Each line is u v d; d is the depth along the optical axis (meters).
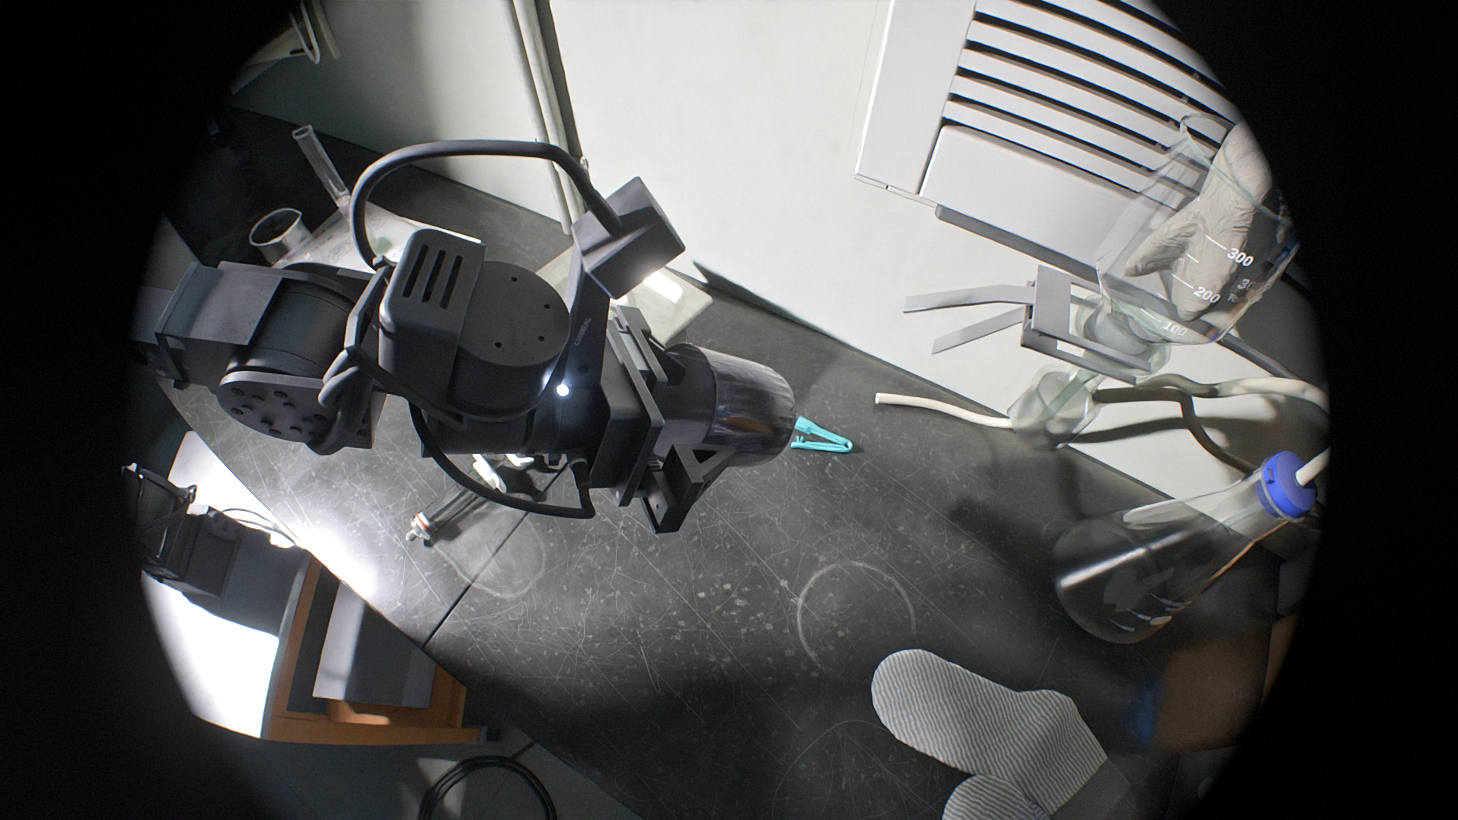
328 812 0.981
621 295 0.242
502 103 0.623
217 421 0.584
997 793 0.397
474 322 0.212
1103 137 0.242
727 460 0.328
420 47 0.610
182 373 0.217
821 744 0.428
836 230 0.526
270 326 0.217
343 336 0.239
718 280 0.681
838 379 0.617
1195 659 0.452
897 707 0.438
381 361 0.209
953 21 0.239
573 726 0.434
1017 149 0.276
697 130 0.516
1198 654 0.454
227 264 0.219
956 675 0.451
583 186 0.209
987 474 0.555
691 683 0.453
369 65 0.688
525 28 0.487
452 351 0.201
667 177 0.588
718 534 0.521
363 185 0.201
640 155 0.582
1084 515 0.531
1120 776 0.399
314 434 0.242
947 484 0.549
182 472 0.623
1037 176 0.277
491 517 0.528
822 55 0.396
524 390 0.234
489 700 0.442
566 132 0.610
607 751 0.424
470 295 0.207
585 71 0.524
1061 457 0.566
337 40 0.673
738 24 0.409
